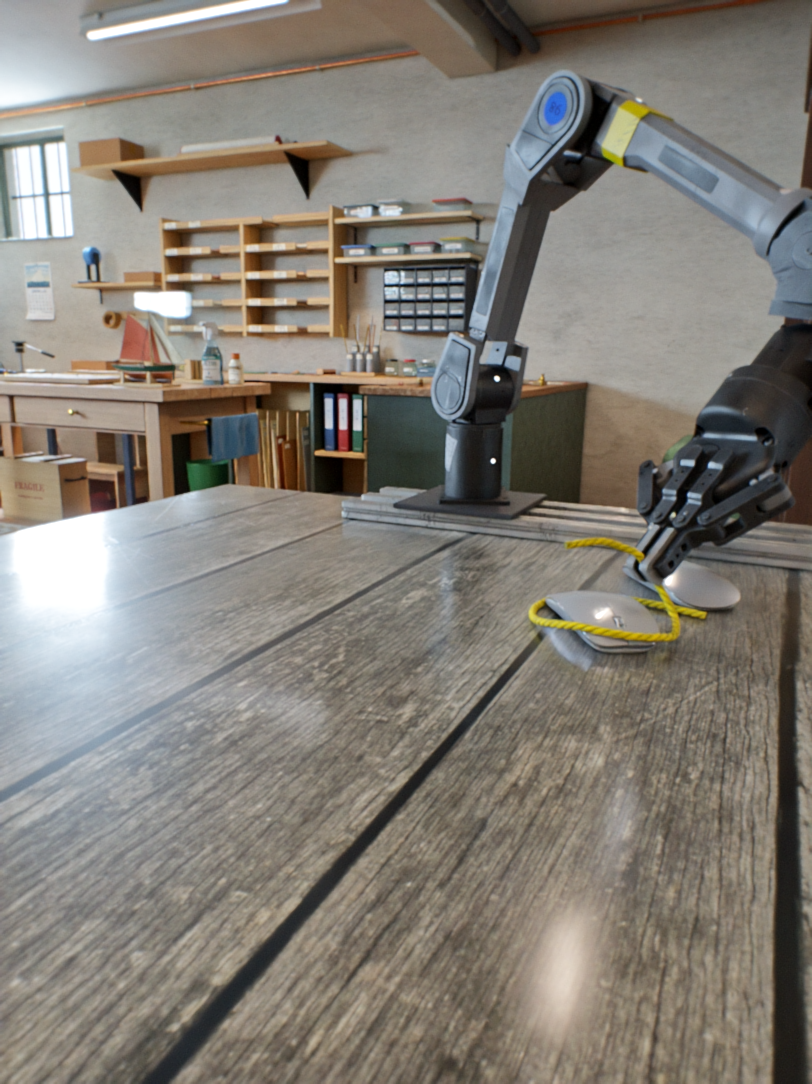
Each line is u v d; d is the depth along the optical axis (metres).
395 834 0.322
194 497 1.041
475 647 0.527
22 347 4.823
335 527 0.877
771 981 0.249
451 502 0.877
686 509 0.558
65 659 0.497
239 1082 0.212
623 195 3.593
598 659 0.509
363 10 3.465
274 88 4.198
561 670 0.491
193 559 0.736
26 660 0.495
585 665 0.499
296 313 4.419
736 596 0.617
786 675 0.488
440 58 3.548
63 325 5.156
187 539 0.813
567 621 0.530
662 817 0.337
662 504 0.578
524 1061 0.220
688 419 3.672
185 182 4.547
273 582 0.667
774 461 0.545
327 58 4.042
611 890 0.290
